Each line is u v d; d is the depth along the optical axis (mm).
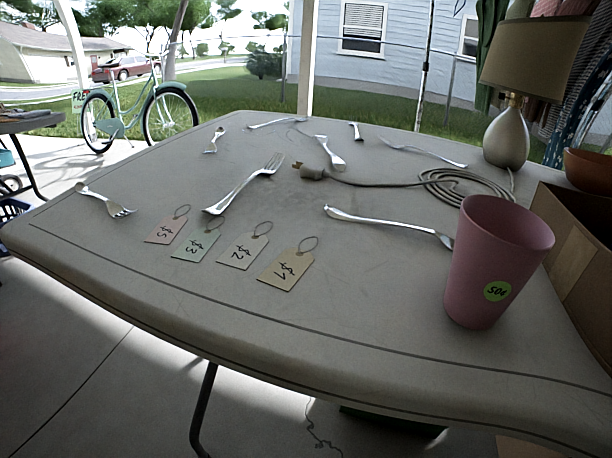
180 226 340
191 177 460
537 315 242
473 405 175
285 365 208
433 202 429
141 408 805
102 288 252
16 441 681
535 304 254
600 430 157
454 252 229
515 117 559
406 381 193
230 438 771
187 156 541
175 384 904
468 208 235
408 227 346
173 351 1017
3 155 1879
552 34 424
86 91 2600
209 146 568
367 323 239
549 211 311
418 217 388
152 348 1014
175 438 743
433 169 535
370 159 565
